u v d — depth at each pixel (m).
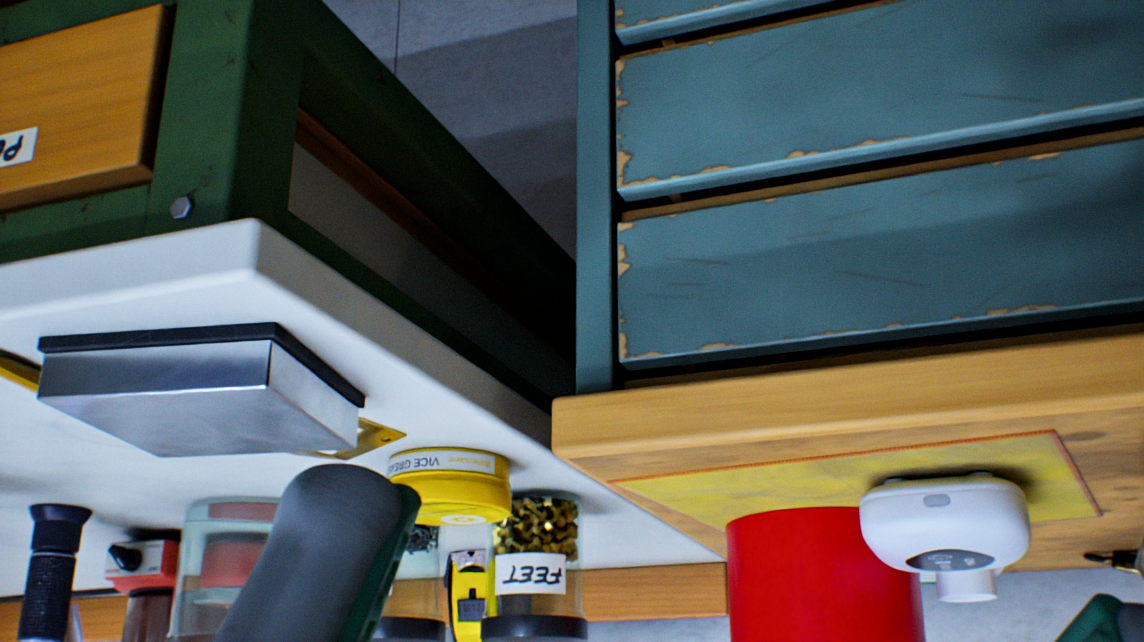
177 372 0.444
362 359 0.485
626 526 0.837
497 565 0.705
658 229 0.603
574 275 0.812
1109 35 0.551
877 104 0.582
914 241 0.552
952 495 0.559
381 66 0.581
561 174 1.203
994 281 0.532
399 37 1.346
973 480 0.562
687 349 0.575
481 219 0.688
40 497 0.744
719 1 0.637
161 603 0.849
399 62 1.334
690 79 0.627
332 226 0.602
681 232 0.598
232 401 0.452
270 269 0.412
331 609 0.103
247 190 0.456
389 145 0.604
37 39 0.510
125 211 0.464
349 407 0.518
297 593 0.104
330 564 0.107
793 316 0.561
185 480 0.698
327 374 0.489
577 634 0.693
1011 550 0.581
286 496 0.114
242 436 0.501
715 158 0.605
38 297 0.434
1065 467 0.575
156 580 0.843
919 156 0.721
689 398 0.541
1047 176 0.539
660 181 0.613
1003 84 0.562
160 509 0.780
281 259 0.419
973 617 0.923
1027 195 0.540
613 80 0.653
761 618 0.661
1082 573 0.906
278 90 0.486
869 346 0.694
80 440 0.610
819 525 0.660
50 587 0.749
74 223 0.472
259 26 0.478
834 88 0.594
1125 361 0.478
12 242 0.482
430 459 0.618
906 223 0.556
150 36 0.484
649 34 0.657
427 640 0.701
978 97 0.564
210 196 0.447
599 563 0.997
